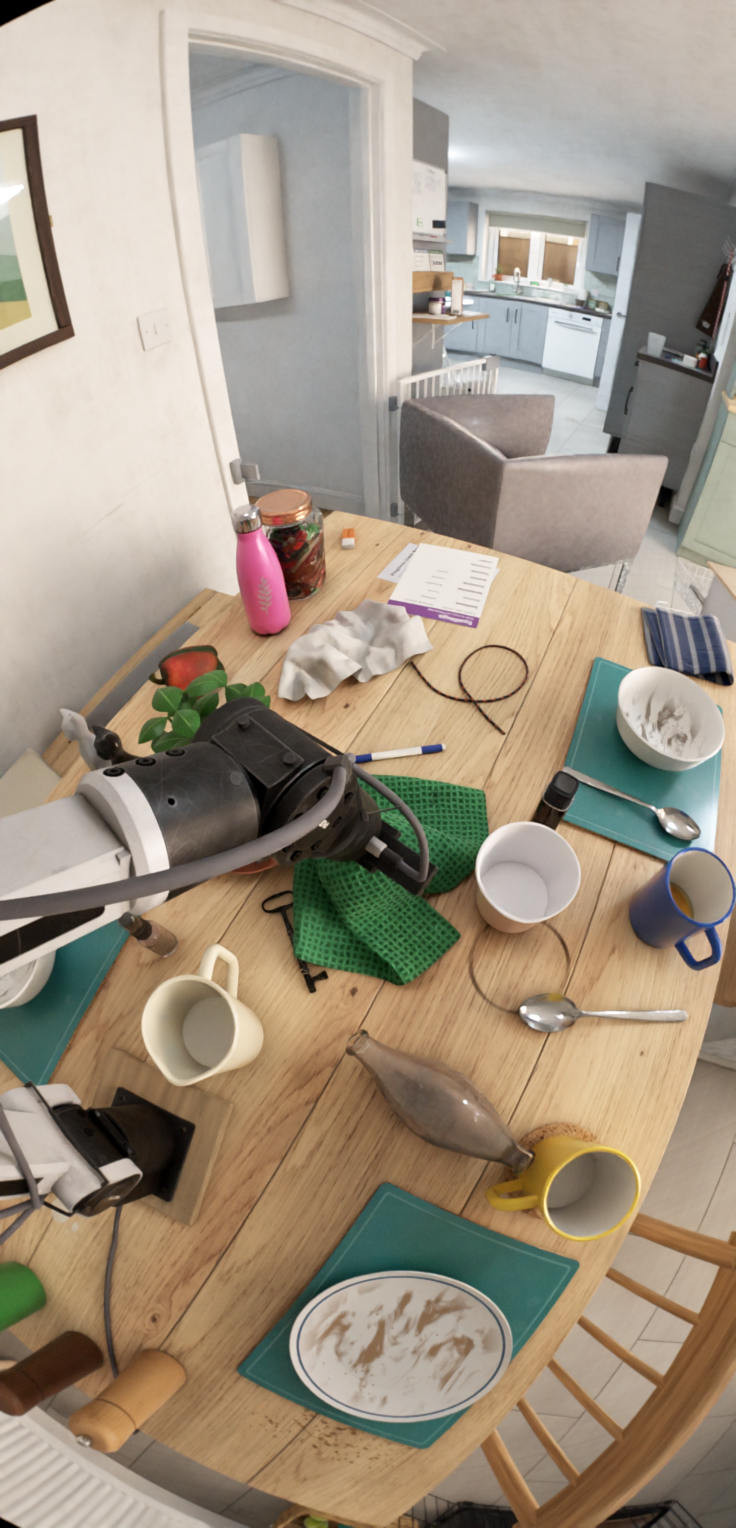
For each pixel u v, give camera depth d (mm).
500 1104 392
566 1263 293
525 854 502
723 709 648
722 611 1126
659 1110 375
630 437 2249
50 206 314
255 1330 254
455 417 1502
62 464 721
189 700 423
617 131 849
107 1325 225
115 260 514
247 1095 395
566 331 3776
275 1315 267
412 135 819
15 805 813
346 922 477
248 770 206
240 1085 400
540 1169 303
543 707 644
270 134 751
